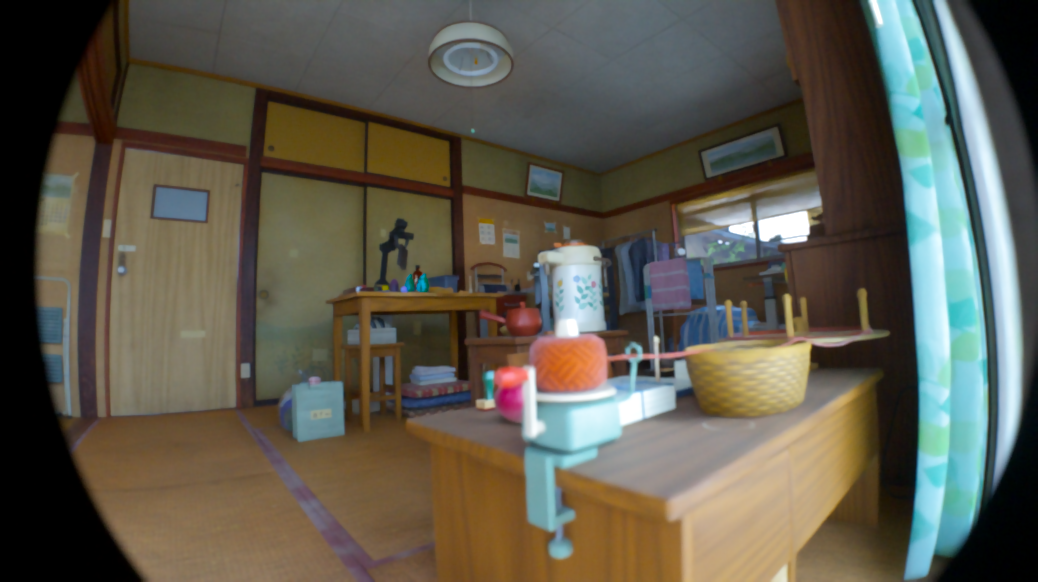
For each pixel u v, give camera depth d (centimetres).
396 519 109.4
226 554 86.0
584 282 145.4
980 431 62.0
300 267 327.8
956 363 66.5
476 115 397.2
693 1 258.2
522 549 51.6
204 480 134.7
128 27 223.7
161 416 245.6
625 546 40.1
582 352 44.6
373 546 94.2
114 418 228.2
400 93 351.2
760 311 407.4
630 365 477.0
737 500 42.7
